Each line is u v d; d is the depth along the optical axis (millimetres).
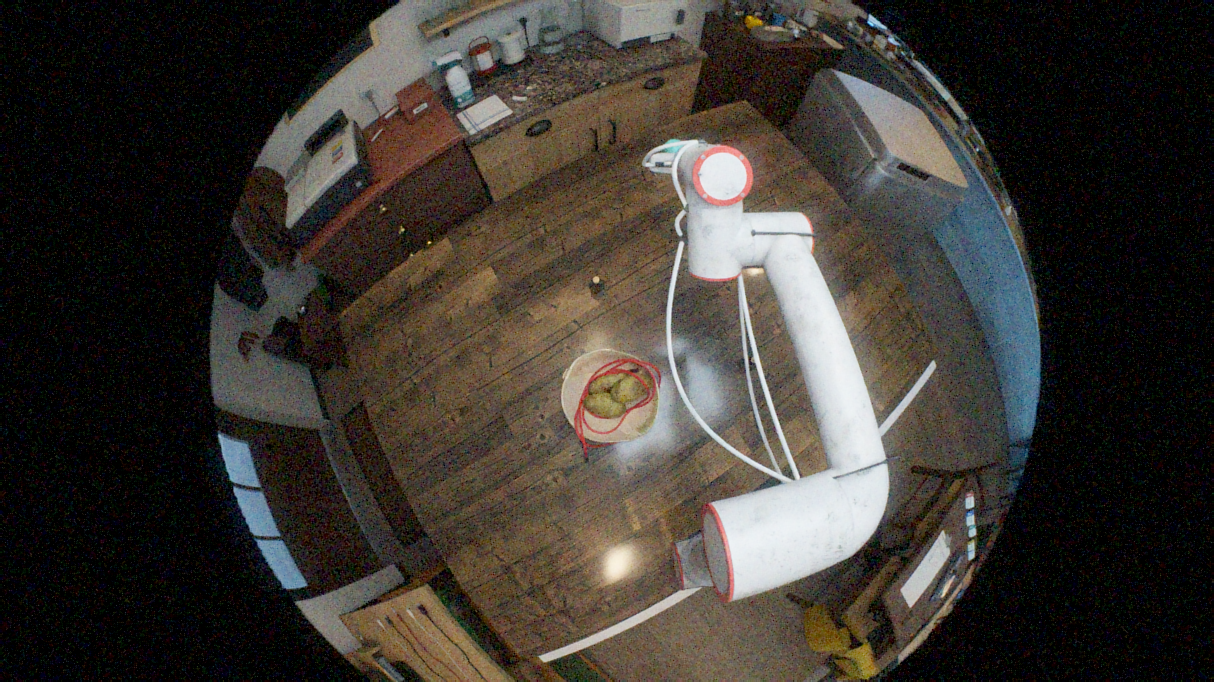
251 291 779
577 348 994
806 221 486
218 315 666
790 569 293
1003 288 1436
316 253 854
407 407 943
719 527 318
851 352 404
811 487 339
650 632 1442
